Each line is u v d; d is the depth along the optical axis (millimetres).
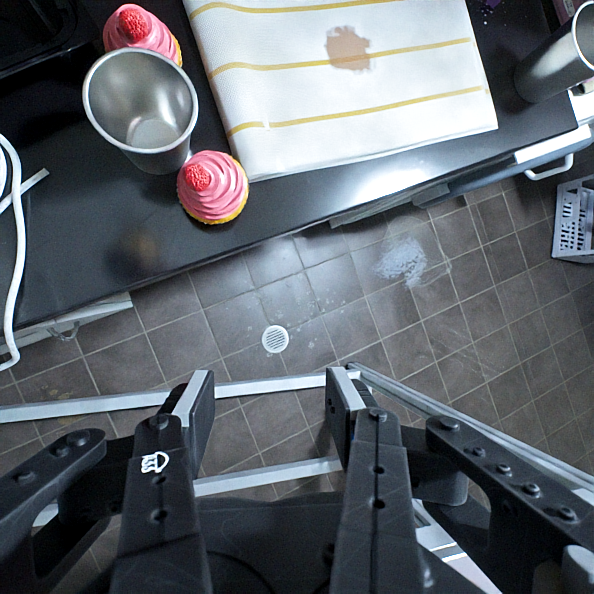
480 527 84
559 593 57
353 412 106
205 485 1064
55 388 1090
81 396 1108
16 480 73
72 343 1105
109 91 269
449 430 91
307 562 56
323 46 372
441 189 874
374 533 52
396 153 398
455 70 412
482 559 77
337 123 372
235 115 332
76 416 1102
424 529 423
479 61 426
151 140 325
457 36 413
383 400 1376
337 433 118
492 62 435
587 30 398
